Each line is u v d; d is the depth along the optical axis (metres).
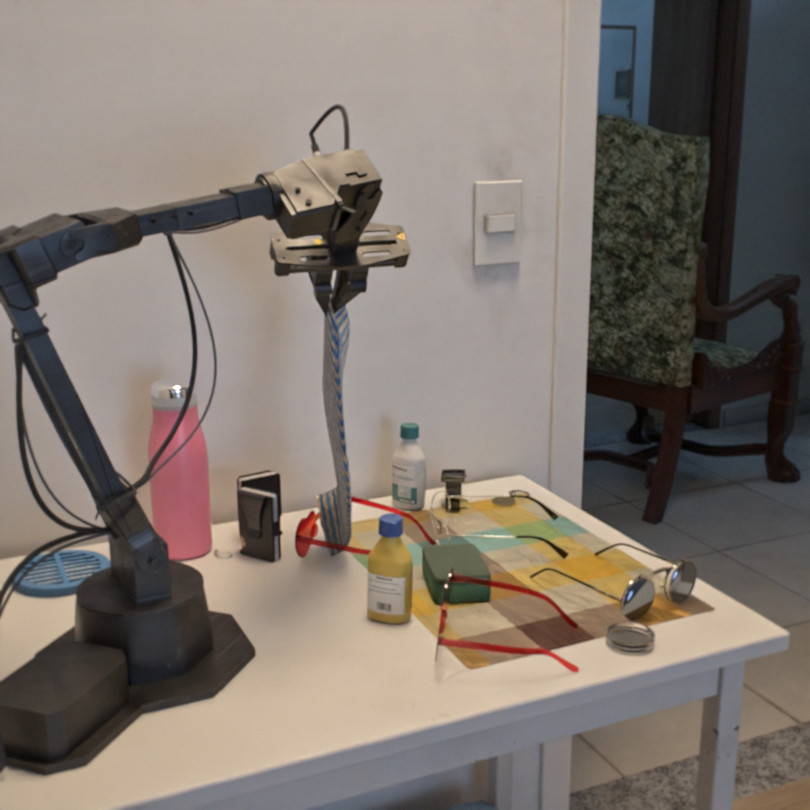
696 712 2.340
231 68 1.330
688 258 3.144
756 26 3.997
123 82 1.282
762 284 3.450
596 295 3.450
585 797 2.056
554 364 1.626
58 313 1.316
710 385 3.382
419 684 1.043
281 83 1.360
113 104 1.284
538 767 1.818
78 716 0.924
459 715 0.990
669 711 2.345
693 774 2.124
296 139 1.386
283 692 1.030
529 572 1.289
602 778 2.113
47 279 0.911
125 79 1.282
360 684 1.044
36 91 1.245
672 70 4.639
